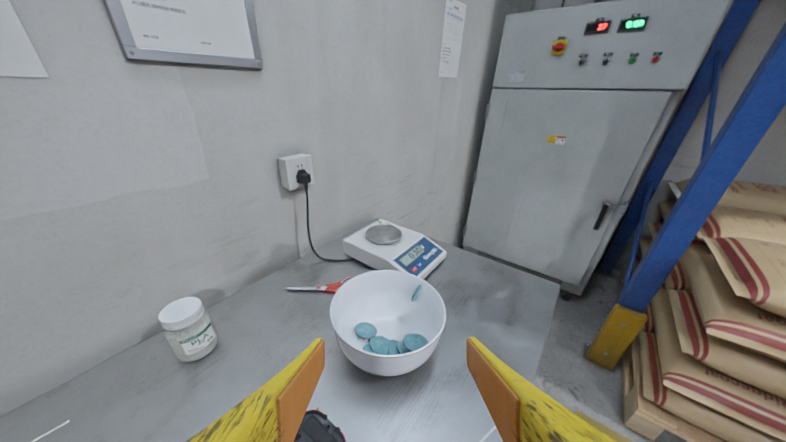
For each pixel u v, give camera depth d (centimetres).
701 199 103.0
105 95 44.7
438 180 160.2
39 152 41.2
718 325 88.9
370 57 88.0
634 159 136.0
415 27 101.2
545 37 140.2
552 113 149.6
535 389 8.0
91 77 42.9
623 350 136.5
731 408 94.1
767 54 86.0
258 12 58.6
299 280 76.4
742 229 113.4
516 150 167.7
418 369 52.9
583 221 159.5
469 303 69.5
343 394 48.4
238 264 73.1
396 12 91.1
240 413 7.1
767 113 87.2
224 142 61.0
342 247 92.5
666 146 173.4
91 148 45.2
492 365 9.9
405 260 76.4
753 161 163.6
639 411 115.0
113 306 54.2
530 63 147.9
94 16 41.4
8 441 41.5
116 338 56.2
